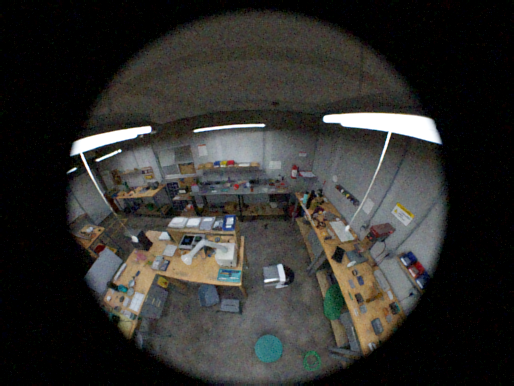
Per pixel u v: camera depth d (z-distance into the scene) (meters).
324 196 2.355
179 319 1.091
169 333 0.880
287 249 2.285
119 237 2.175
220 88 0.826
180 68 0.387
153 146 2.360
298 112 2.149
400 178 0.753
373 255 1.058
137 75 0.291
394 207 0.835
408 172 0.655
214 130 2.333
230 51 0.334
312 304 1.345
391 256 0.797
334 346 0.766
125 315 0.505
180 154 2.600
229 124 1.586
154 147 2.380
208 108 1.606
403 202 0.729
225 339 0.968
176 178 2.945
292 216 3.090
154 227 2.678
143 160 2.532
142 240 1.162
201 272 1.106
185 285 1.574
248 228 2.812
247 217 3.149
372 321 0.499
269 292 1.577
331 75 0.482
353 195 1.517
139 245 1.153
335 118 0.334
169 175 2.945
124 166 2.535
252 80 0.707
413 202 0.618
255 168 2.900
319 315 1.185
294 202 3.546
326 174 2.268
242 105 1.659
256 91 0.984
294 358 0.741
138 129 0.291
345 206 1.711
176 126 2.177
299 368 0.619
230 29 0.197
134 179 2.833
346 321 0.694
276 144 2.574
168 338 0.816
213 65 0.439
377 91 0.460
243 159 2.763
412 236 0.601
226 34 0.221
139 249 1.219
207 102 1.240
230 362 0.713
